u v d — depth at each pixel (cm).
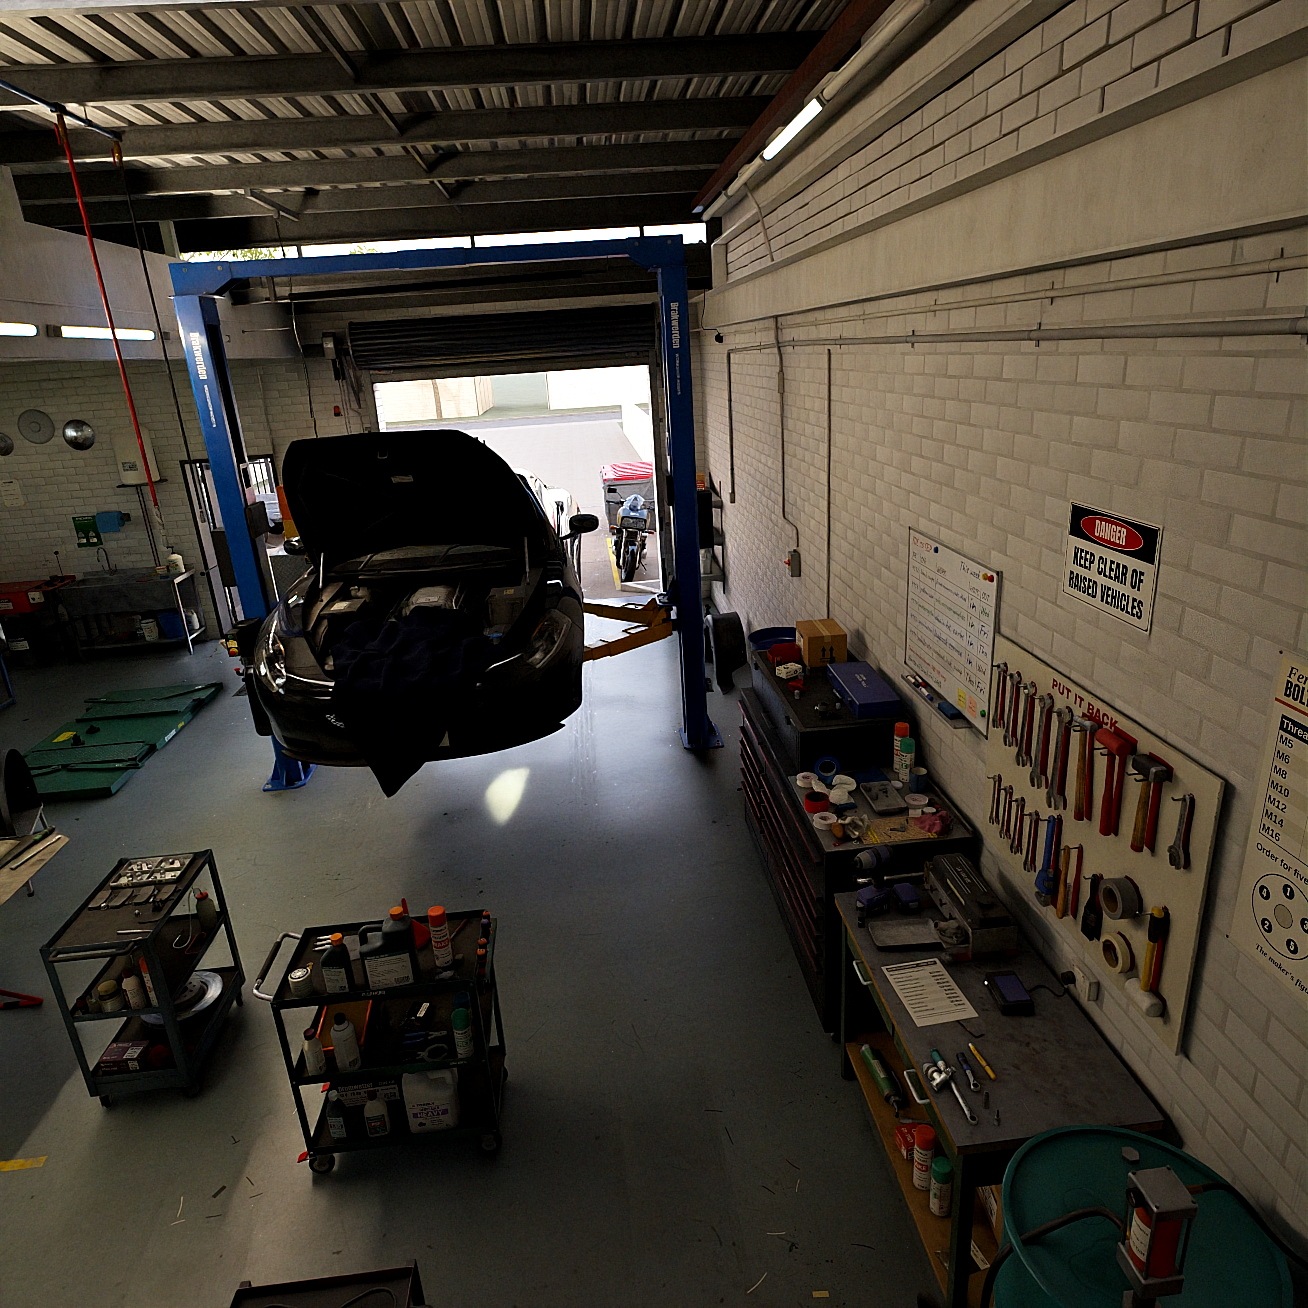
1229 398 201.8
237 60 389.5
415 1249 318.0
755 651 520.0
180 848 600.4
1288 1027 200.9
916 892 341.7
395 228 787.4
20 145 487.8
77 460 995.8
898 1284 295.7
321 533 518.5
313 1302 218.2
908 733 407.1
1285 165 179.0
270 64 396.2
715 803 613.0
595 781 655.8
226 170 592.9
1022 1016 285.3
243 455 623.5
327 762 462.8
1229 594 207.3
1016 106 282.8
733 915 491.9
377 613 572.1
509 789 652.2
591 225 794.6
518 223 794.9
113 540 1027.7
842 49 357.9
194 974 441.0
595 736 732.5
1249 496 198.4
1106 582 255.6
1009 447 306.9
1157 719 238.5
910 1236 311.1
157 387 978.9
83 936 369.1
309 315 969.1
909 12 298.7
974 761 359.2
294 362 983.4
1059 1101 253.4
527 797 638.7
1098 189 241.4
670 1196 331.6
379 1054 343.6
